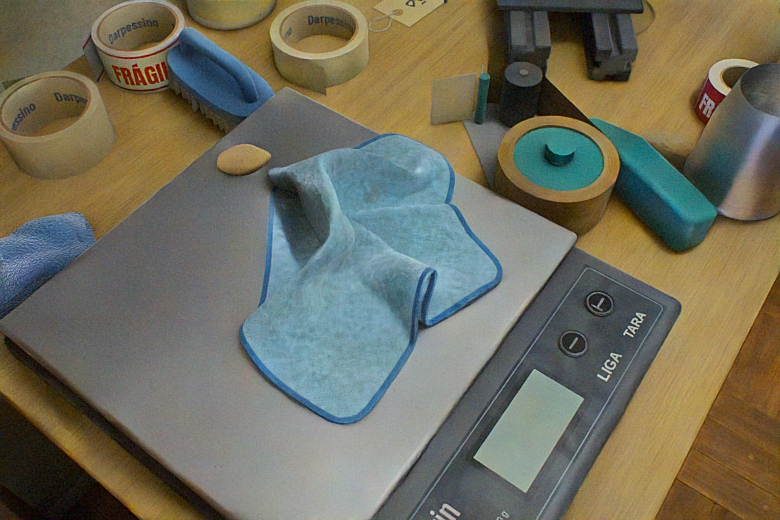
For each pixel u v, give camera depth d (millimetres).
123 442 470
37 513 1070
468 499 440
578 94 720
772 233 612
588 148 602
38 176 659
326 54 706
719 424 1291
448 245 532
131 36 764
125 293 514
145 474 495
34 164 645
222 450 444
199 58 694
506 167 588
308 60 704
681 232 579
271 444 446
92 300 511
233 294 512
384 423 453
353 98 721
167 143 687
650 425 511
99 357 484
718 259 596
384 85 732
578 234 604
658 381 531
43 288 518
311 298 483
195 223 552
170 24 753
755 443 1268
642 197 603
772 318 1420
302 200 503
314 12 759
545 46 700
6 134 628
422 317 485
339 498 425
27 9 732
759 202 586
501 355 499
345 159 516
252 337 472
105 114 669
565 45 766
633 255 600
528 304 507
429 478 448
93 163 667
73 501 1211
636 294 526
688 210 571
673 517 1195
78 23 788
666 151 671
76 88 678
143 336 493
